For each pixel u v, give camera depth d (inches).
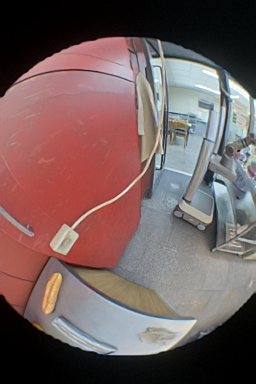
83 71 2.79
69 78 2.58
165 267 30.39
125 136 13.01
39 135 3.79
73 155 7.04
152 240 38.98
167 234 39.69
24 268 5.90
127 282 23.19
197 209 34.87
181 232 39.05
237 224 18.31
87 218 11.07
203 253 30.00
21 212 4.00
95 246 14.30
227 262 21.97
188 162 76.24
